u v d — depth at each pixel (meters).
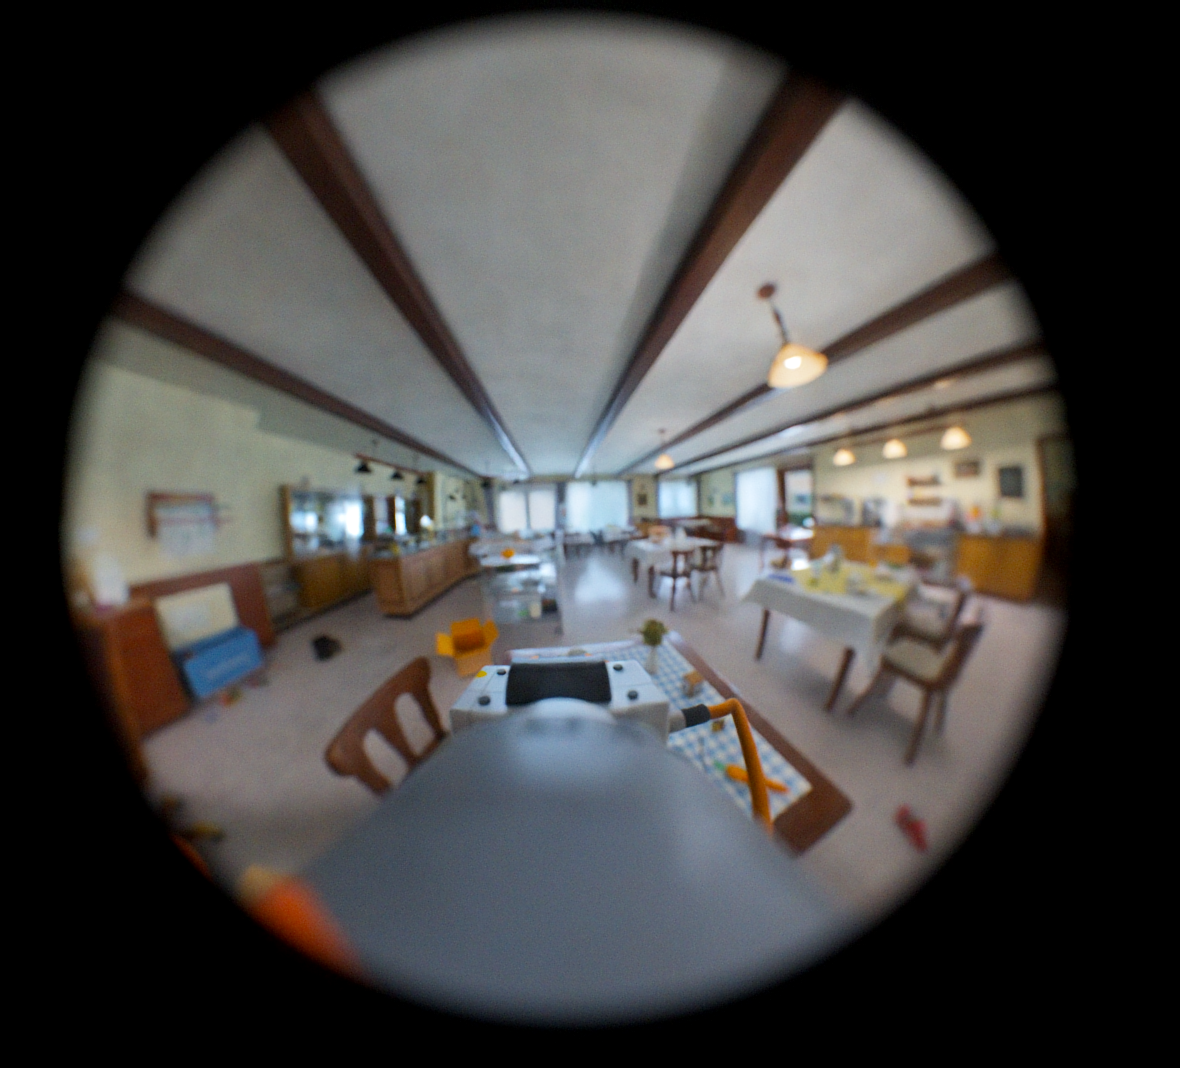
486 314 1.031
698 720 0.073
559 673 0.087
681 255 0.644
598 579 3.887
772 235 0.403
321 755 0.497
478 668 1.488
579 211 0.482
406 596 2.219
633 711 0.071
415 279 0.653
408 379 1.513
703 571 2.592
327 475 2.503
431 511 5.273
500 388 1.940
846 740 0.435
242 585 0.947
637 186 0.361
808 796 0.139
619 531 5.655
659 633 0.590
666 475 7.816
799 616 0.947
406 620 2.228
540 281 0.845
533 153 0.248
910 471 1.501
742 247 0.515
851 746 0.393
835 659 0.966
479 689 0.087
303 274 0.379
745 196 0.260
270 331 0.528
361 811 0.342
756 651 1.386
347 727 0.291
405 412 2.071
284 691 0.750
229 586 0.819
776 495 4.538
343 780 0.435
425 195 0.316
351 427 2.074
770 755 0.255
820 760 0.426
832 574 1.036
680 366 1.609
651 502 7.800
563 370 1.730
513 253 0.663
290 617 1.543
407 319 0.821
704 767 0.283
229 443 0.828
